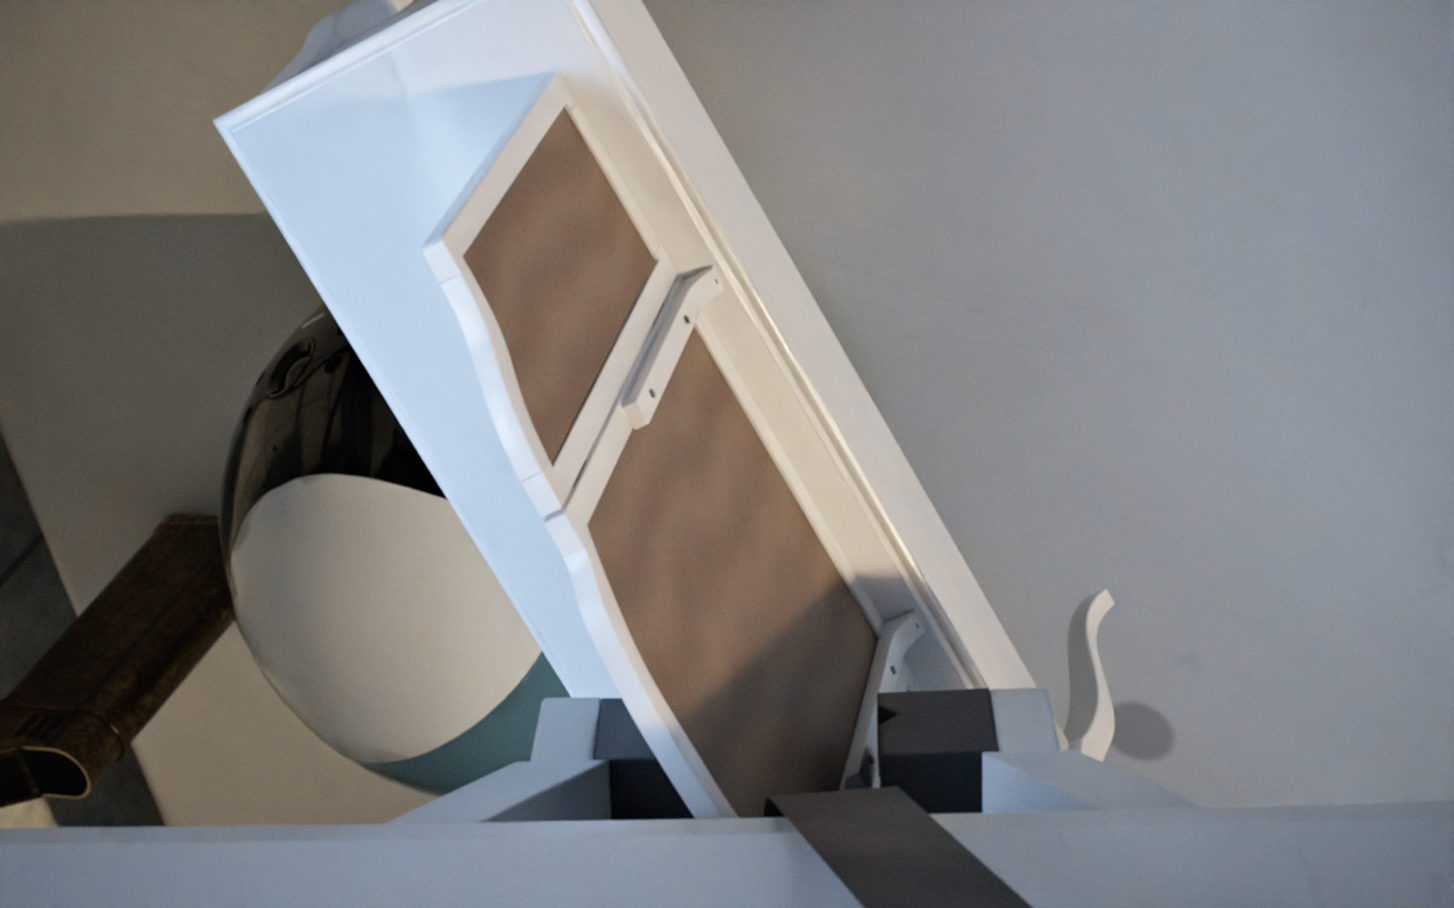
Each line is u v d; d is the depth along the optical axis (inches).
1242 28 19.35
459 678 20.21
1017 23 19.98
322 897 8.63
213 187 23.54
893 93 20.66
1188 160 20.05
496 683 20.22
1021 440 21.85
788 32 20.72
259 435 20.83
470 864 8.80
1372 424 20.61
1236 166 19.93
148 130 23.48
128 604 24.74
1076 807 9.92
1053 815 9.04
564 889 8.63
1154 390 21.16
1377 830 8.79
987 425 21.90
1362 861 8.61
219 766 27.36
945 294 21.41
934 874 7.93
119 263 24.39
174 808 27.96
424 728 20.51
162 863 8.85
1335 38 19.13
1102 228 20.60
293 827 9.14
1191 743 22.79
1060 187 20.55
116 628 24.48
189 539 25.35
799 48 20.75
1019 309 21.23
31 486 26.29
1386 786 22.28
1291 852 8.68
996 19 20.03
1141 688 22.68
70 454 25.86
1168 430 21.30
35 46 23.46
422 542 19.99
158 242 24.09
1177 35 19.57
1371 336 20.23
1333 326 20.31
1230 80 19.59
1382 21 18.94
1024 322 21.28
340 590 20.24
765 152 21.34
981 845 8.80
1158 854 8.70
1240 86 19.59
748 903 8.52
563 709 10.85
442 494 19.97
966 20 20.12
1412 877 8.50
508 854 8.85
